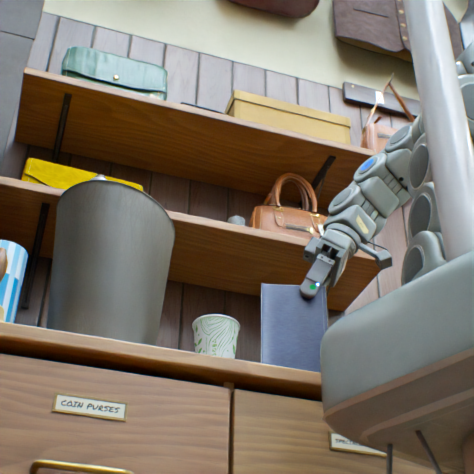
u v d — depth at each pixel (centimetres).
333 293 176.9
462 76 109.0
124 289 121.7
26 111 173.3
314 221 176.7
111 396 107.1
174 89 207.9
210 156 184.6
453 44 243.4
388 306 84.5
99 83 179.2
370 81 235.9
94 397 106.0
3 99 187.2
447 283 79.0
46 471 98.8
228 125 175.7
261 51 227.8
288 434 112.2
